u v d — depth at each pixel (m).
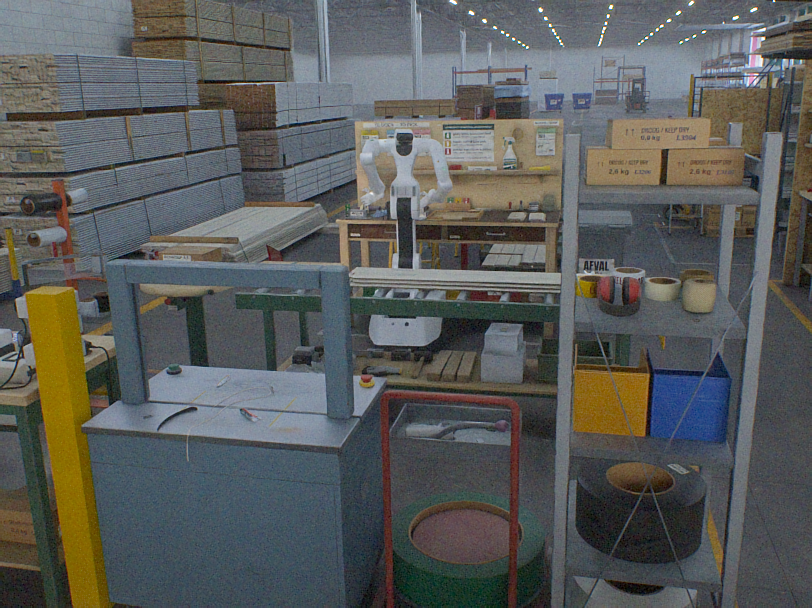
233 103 12.253
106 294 4.874
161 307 7.084
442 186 5.500
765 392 4.840
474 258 8.812
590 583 2.568
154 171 9.646
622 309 2.187
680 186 2.134
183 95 10.398
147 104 9.516
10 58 7.923
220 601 2.705
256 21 14.947
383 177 6.533
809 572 3.063
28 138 8.004
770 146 1.935
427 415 2.670
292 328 6.367
